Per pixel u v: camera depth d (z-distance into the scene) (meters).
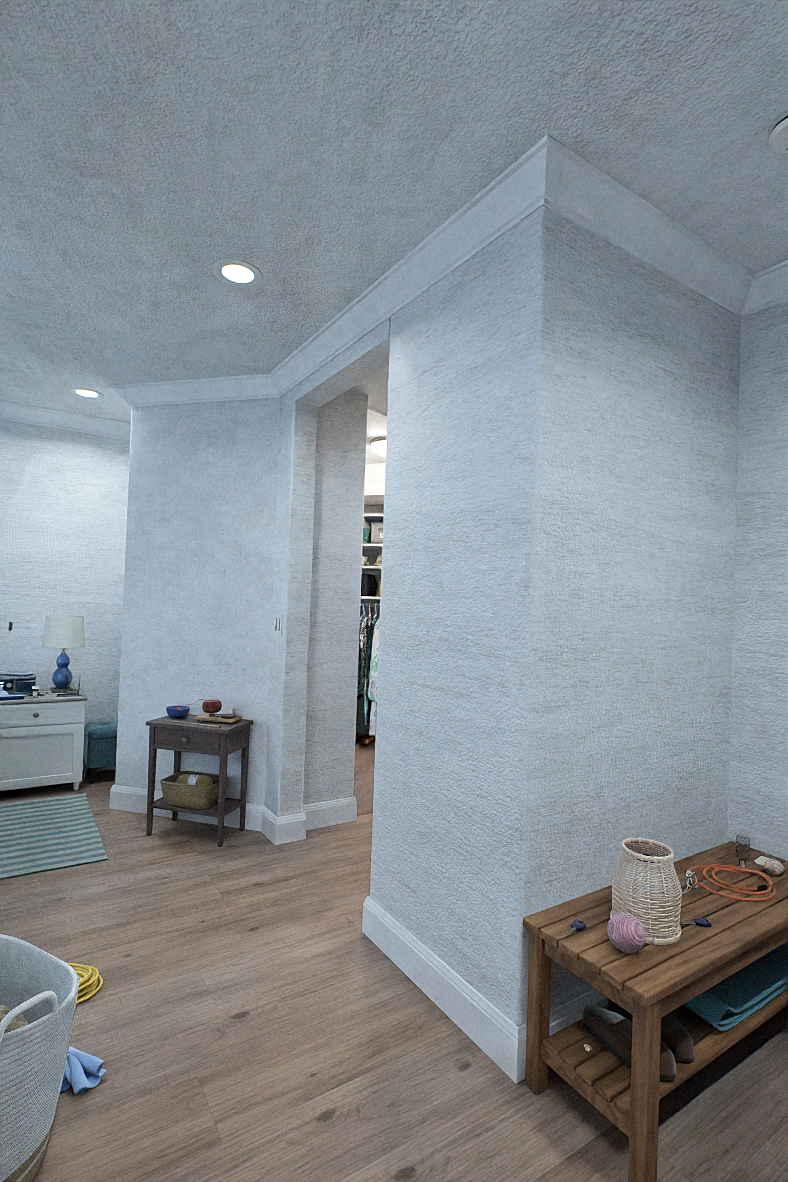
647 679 1.938
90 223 1.982
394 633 2.224
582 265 1.751
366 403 3.521
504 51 1.316
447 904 1.895
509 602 1.712
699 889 1.791
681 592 2.044
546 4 1.211
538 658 1.656
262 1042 1.711
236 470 3.380
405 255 2.100
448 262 1.997
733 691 2.223
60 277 2.330
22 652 4.003
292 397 3.169
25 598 4.011
